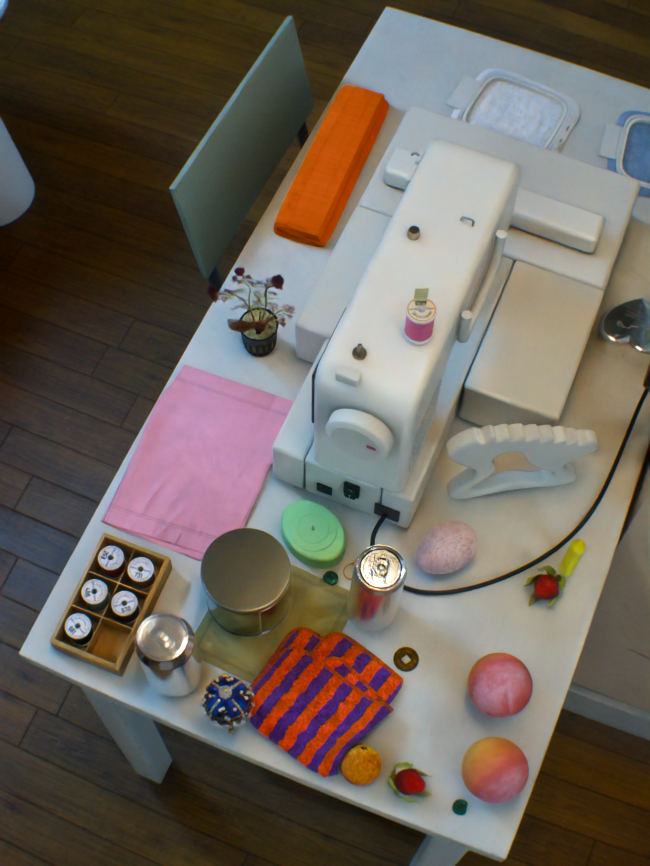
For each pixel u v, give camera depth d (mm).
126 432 2345
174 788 2002
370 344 1235
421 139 1640
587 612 1395
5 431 2342
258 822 1975
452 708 1337
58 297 2503
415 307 1203
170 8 2953
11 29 2918
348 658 1357
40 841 1947
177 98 2792
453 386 1444
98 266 2544
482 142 1640
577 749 2043
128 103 2783
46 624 1378
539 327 1488
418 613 1393
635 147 1758
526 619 1390
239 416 1515
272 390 1540
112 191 2647
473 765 1242
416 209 1324
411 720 1329
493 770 1229
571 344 1476
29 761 2018
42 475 2296
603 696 1980
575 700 2016
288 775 1305
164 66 2846
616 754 2038
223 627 1376
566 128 1766
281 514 1454
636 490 1542
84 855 1938
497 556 1430
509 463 1492
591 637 1800
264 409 1521
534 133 1767
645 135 1771
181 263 2549
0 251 2563
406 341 1237
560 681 1353
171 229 2595
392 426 1238
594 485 1478
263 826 1972
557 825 1976
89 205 2627
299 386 1543
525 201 1545
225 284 1621
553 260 1540
